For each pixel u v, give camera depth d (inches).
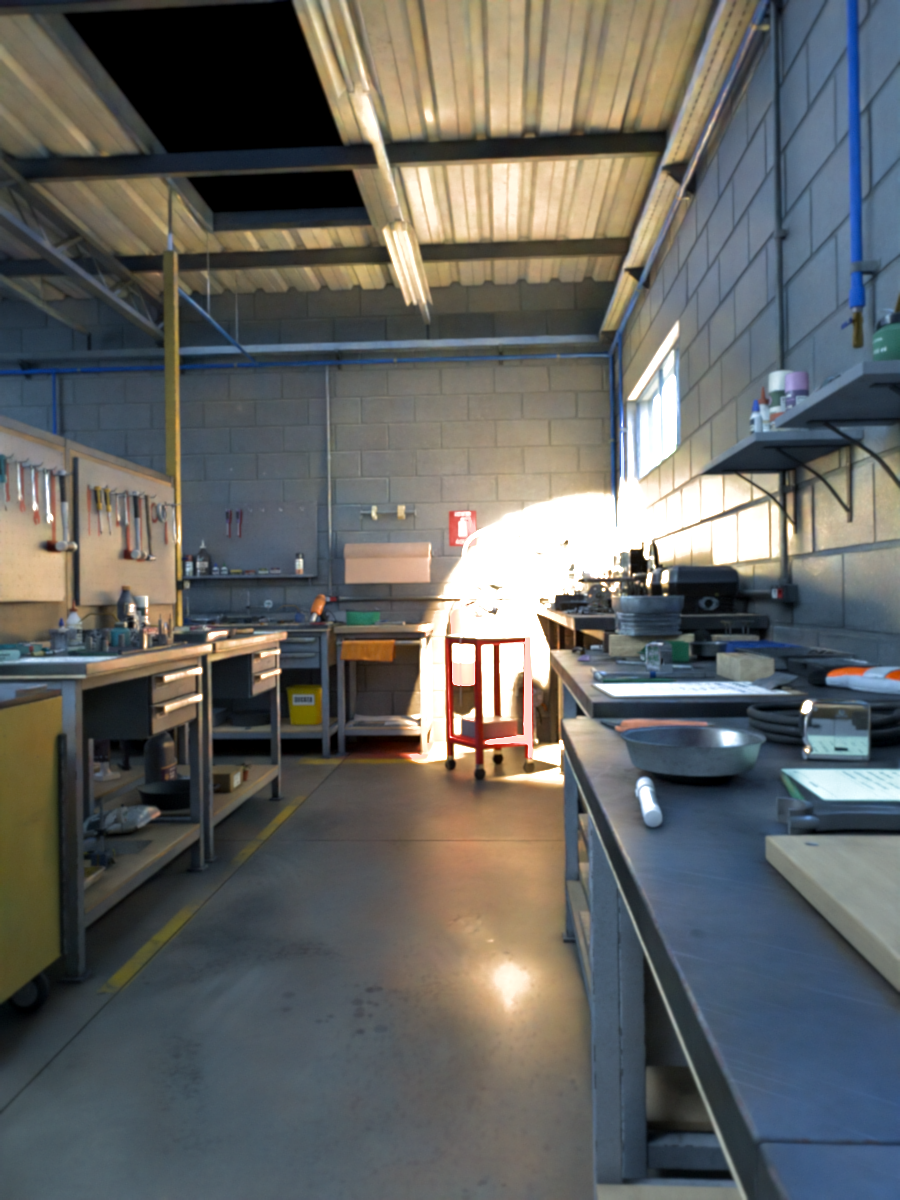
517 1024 89.04
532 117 173.81
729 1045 15.17
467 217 216.10
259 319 267.43
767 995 17.03
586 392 261.58
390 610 264.85
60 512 142.33
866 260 81.62
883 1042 15.20
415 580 257.21
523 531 223.37
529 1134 70.83
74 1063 82.74
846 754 40.26
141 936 113.87
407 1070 80.68
